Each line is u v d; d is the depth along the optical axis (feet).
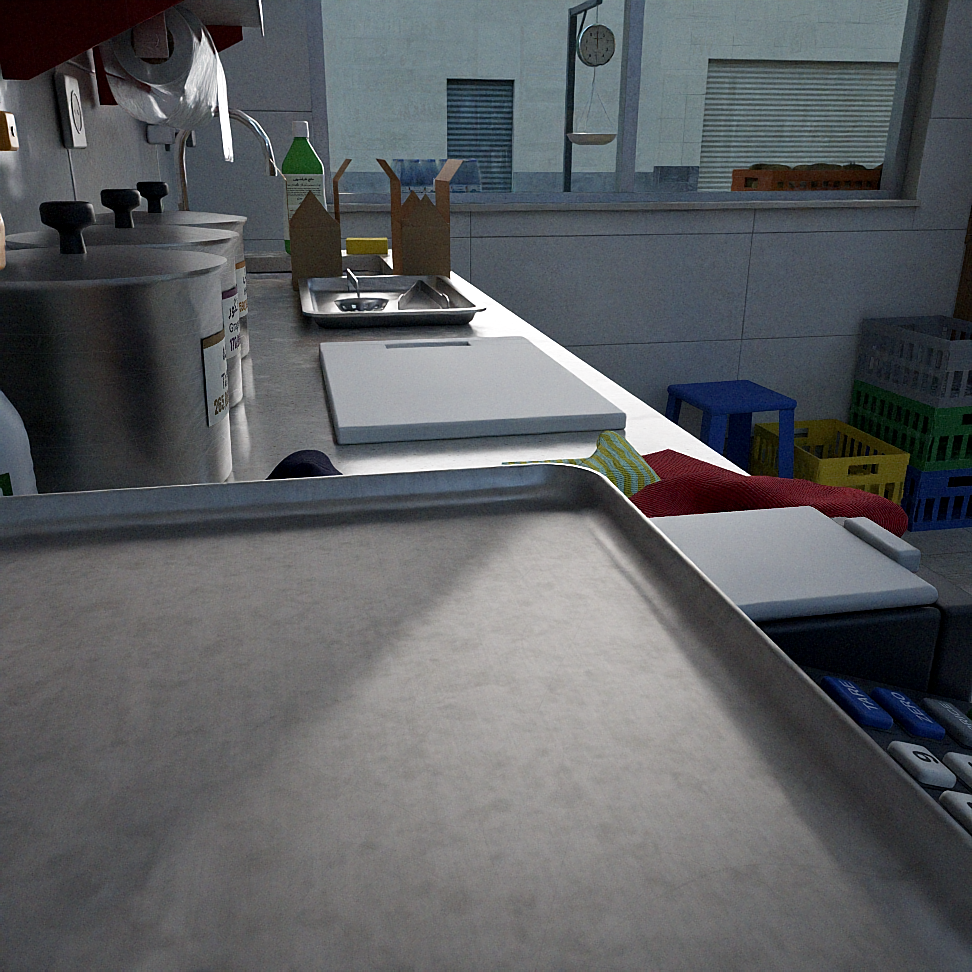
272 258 6.369
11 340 1.639
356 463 2.145
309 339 3.569
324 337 3.609
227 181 8.318
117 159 4.870
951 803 0.747
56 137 3.575
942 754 0.862
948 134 9.571
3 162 2.861
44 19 2.843
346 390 2.615
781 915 0.505
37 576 0.901
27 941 0.487
